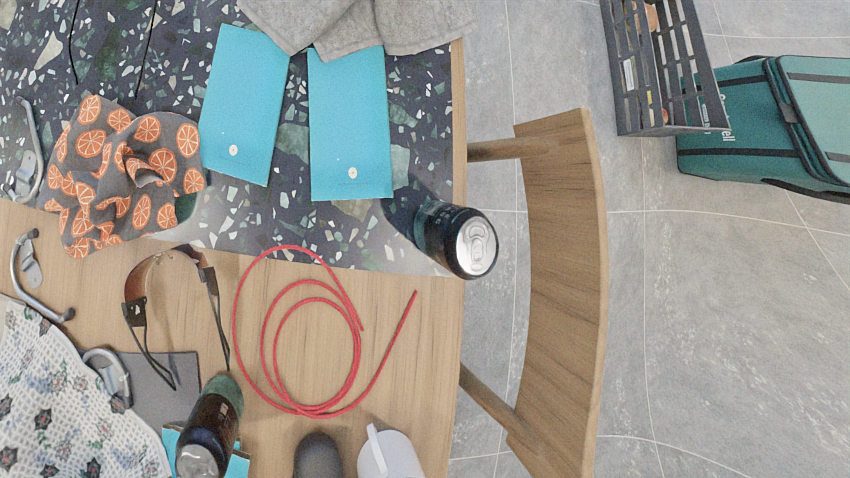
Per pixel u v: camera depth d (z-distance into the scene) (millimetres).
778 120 750
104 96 406
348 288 344
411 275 341
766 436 797
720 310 859
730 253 891
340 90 376
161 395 331
